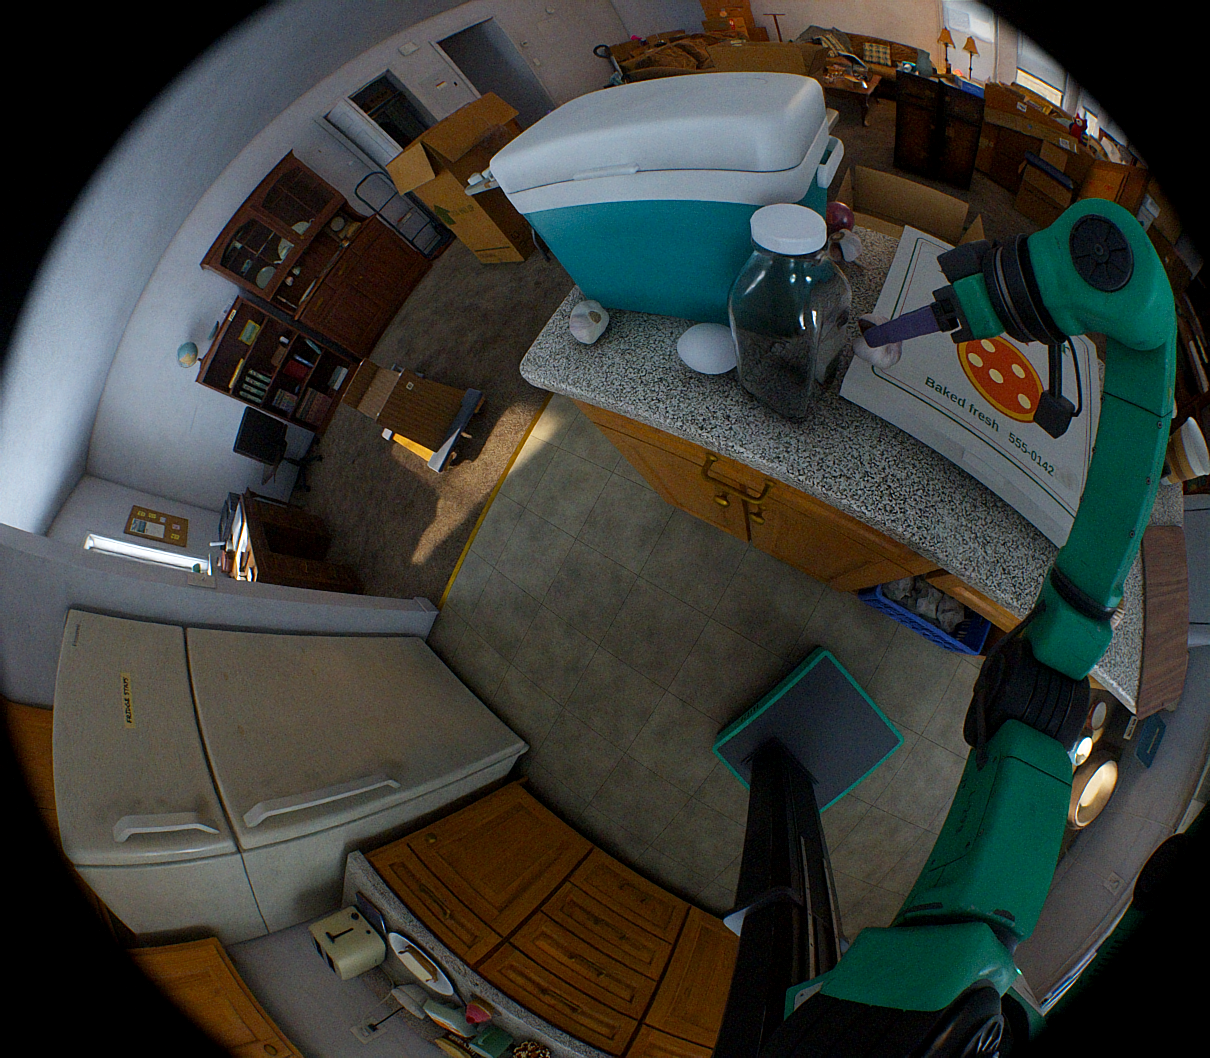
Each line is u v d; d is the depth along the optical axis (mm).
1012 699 133
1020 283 82
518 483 1645
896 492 325
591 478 1512
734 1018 132
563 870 914
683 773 1171
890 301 310
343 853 578
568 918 717
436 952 415
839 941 242
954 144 677
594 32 1593
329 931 369
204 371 1387
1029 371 229
